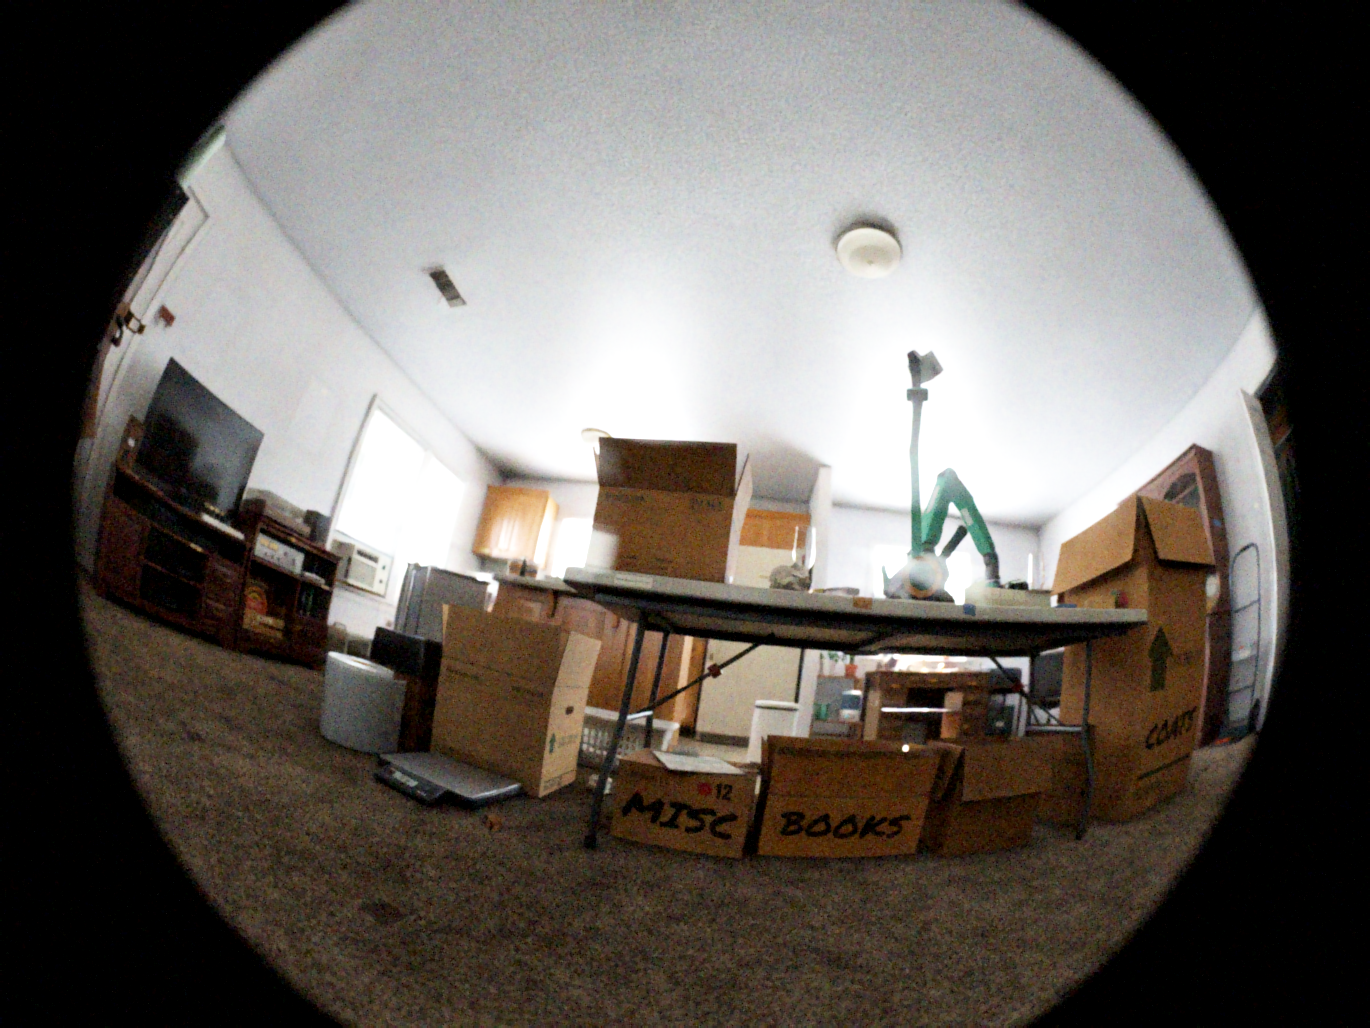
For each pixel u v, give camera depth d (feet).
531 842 3.218
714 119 4.708
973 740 4.507
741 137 4.948
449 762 4.468
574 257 7.595
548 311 9.098
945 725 8.904
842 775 3.859
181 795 0.929
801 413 11.516
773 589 3.736
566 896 2.363
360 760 3.693
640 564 3.993
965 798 3.300
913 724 13.700
